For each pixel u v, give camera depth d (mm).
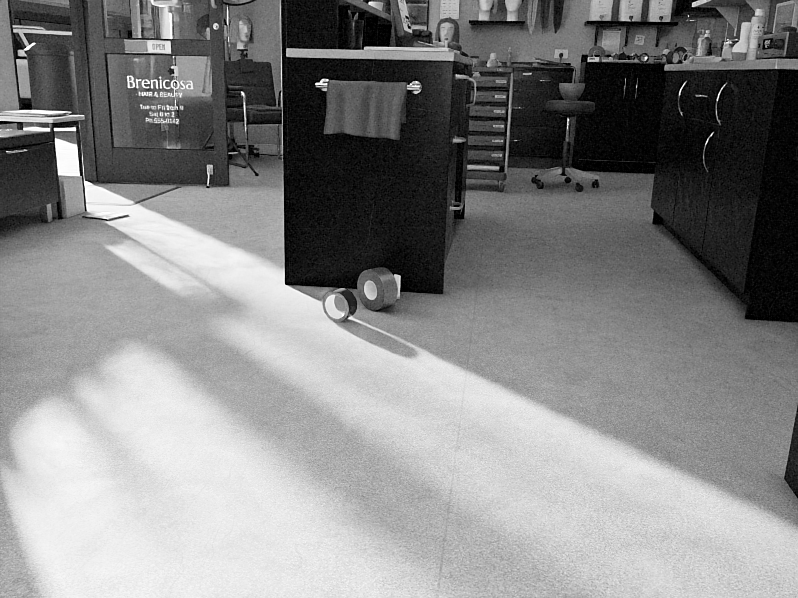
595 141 6590
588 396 2007
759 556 1352
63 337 2340
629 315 2696
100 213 4234
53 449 1662
